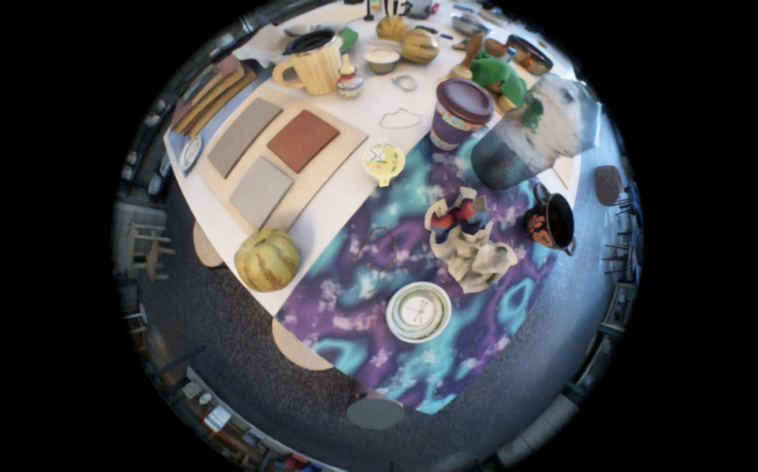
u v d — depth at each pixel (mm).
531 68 271
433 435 993
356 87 251
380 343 270
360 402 694
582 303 1033
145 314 1010
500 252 230
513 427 975
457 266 270
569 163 280
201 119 263
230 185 274
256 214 263
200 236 598
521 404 995
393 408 693
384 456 978
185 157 272
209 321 1033
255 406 1002
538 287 272
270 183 265
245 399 1004
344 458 974
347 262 275
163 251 893
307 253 276
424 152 281
